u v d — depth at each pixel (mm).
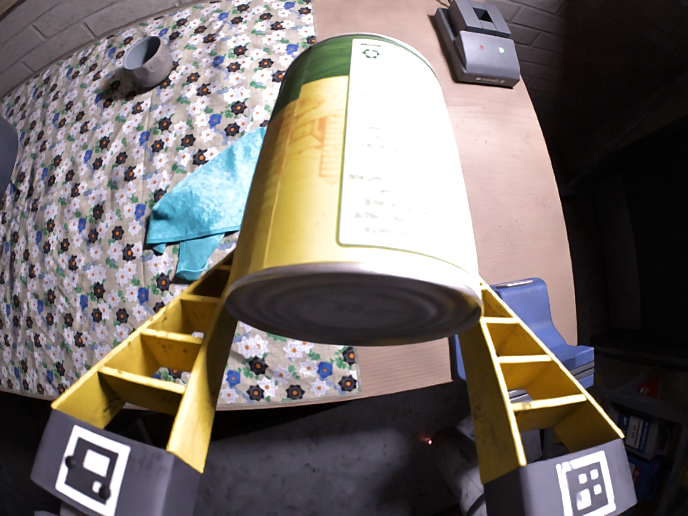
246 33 445
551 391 82
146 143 420
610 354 1184
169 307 86
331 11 460
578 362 307
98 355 390
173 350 81
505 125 459
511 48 414
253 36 445
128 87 425
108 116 419
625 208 1184
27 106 409
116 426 909
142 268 406
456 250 72
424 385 419
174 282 408
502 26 398
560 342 332
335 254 63
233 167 409
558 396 79
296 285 75
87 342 390
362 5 465
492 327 94
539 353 85
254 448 565
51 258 395
